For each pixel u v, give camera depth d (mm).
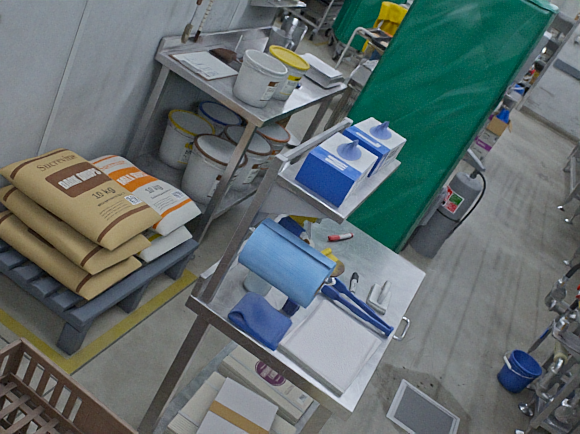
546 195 7260
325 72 3668
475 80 2922
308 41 8011
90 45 2506
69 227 2364
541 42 3473
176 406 2154
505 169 7361
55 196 2305
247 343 1650
